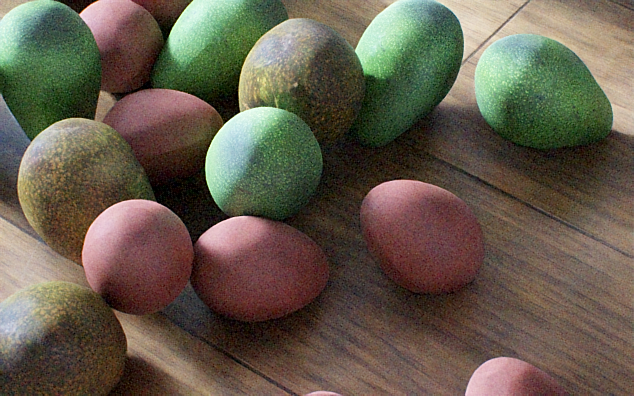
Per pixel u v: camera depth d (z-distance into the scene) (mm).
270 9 998
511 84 926
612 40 1056
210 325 902
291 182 880
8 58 948
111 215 846
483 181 972
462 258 876
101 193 884
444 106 1019
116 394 872
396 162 986
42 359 798
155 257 838
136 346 894
